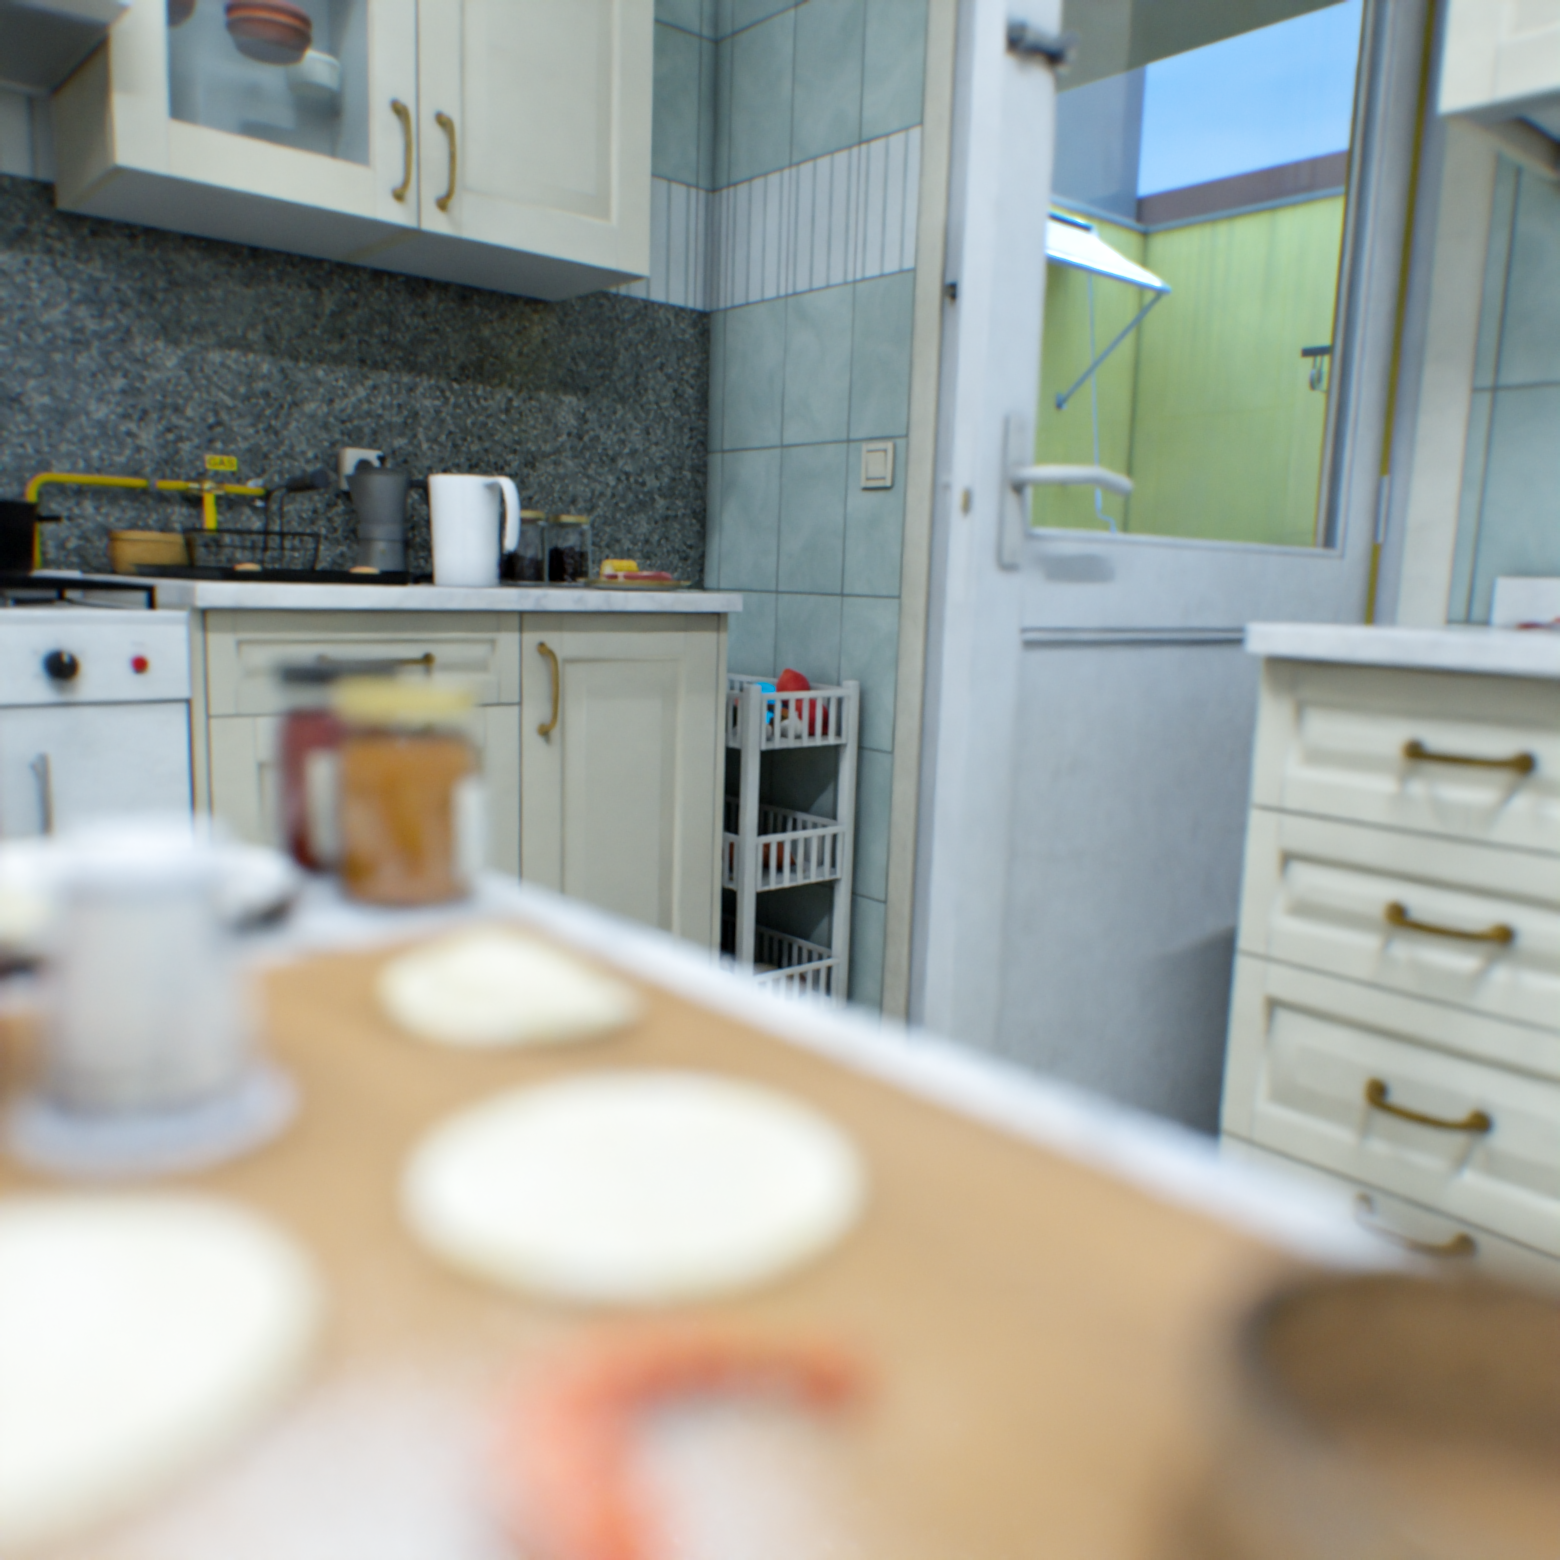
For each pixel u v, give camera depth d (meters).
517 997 0.411
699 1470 0.211
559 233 2.246
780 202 2.673
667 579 2.250
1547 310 1.631
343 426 2.383
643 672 2.189
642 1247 0.274
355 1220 0.287
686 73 2.749
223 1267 0.261
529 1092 0.361
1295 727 1.312
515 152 2.175
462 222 2.131
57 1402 0.218
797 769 2.769
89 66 1.849
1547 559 1.653
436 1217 0.284
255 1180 0.304
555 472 2.679
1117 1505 0.206
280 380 2.300
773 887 2.496
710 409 2.896
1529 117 1.479
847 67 2.502
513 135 2.168
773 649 2.798
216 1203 0.293
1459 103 1.384
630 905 2.234
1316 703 1.296
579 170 2.255
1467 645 1.146
